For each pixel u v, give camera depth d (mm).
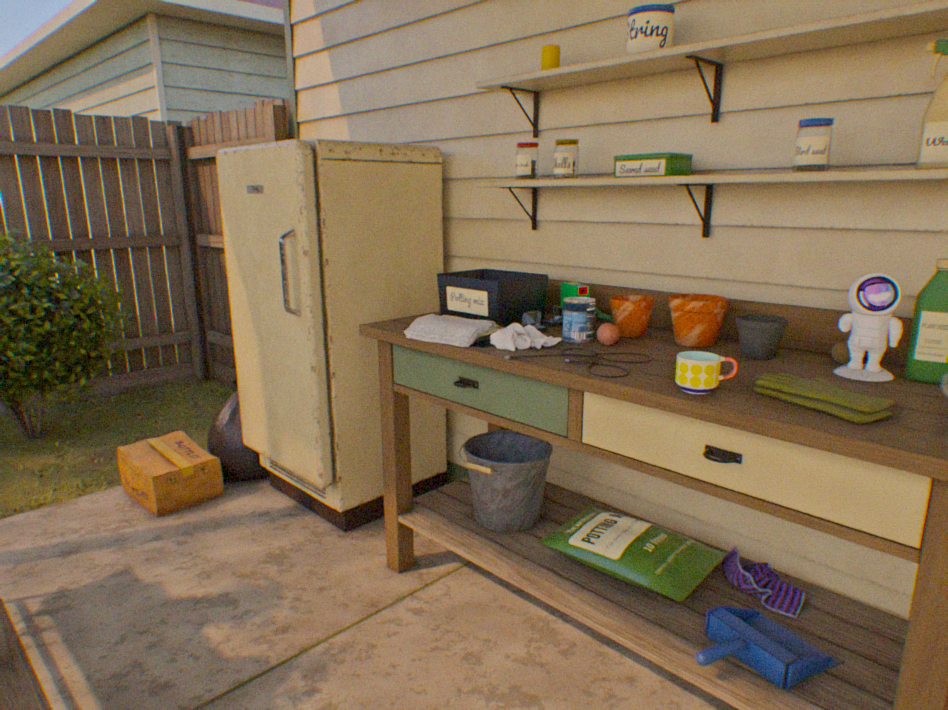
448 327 1821
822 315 1649
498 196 2407
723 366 1535
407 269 2468
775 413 1204
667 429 1380
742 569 1786
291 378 2383
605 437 1500
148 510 2684
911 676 1115
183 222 4290
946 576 1051
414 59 2591
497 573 1858
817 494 1180
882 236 1559
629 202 2021
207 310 4501
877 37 1453
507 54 2266
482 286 1981
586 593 1742
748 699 1373
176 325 4491
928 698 1102
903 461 1032
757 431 1193
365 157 2255
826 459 1158
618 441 1476
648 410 1405
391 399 2074
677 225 1929
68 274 3392
